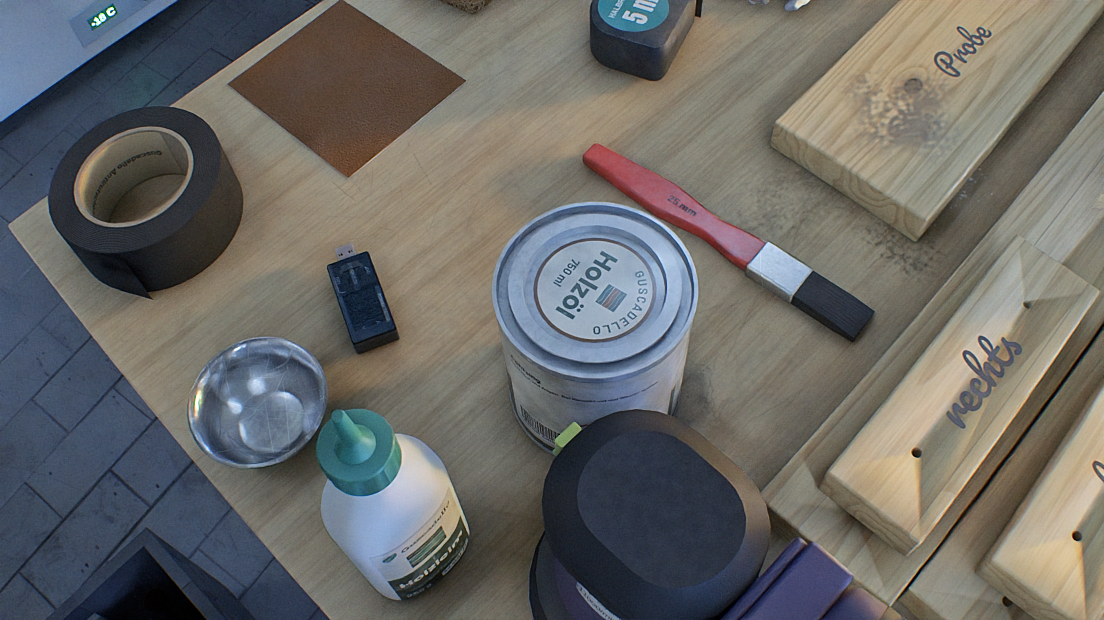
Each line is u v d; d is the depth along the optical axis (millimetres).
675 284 481
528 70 714
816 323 601
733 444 564
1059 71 701
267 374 586
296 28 747
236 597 1317
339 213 655
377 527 427
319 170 675
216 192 613
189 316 619
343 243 643
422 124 692
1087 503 481
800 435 565
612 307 480
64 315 1557
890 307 605
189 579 1041
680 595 387
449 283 625
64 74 1770
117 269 600
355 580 531
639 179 647
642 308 480
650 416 433
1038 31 686
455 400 584
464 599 524
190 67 1827
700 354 594
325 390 552
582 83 706
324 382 555
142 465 1420
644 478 410
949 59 673
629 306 480
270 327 613
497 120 691
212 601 1045
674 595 388
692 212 632
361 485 395
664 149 673
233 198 640
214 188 609
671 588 387
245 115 703
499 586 527
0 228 1653
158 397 591
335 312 617
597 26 680
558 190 658
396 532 434
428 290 623
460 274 628
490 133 685
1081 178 618
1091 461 492
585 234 503
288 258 639
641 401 496
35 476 1414
